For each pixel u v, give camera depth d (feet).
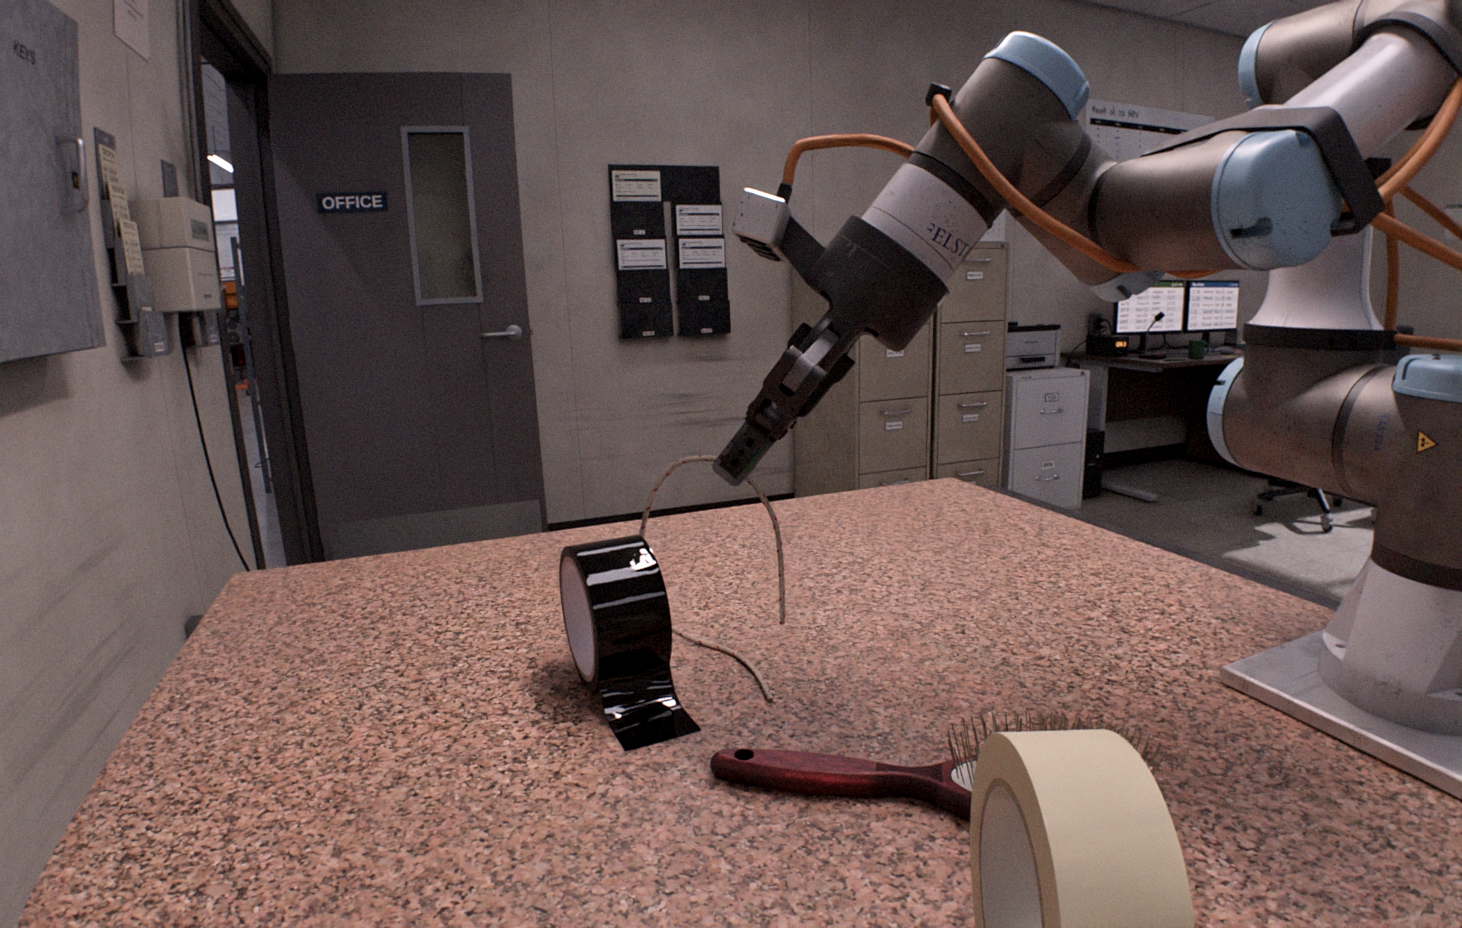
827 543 2.624
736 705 1.612
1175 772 1.308
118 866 1.107
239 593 2.312
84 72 3.926
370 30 9.628
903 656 1.802
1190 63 14.253
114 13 4.299
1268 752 1.336
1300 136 1.034
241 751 1.457
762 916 1.047
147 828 1.208
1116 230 1.314
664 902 1.079
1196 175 1.122
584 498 11.914
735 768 1.335
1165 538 11.089
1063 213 1.412
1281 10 12.812
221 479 6.209
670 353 11.915
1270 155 1.013
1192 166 1.138
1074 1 13.094
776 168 11.894
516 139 10.551
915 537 2.657
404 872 1.137
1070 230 1.325
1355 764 1.268
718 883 1.114
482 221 9.941
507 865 1.157
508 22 10.188
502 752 1.464
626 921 1.044
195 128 5.799
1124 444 15.503
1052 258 13.986
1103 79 13.619
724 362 12.243
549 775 1.389
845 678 1.709
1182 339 15.513
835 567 2.395
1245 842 1.114
